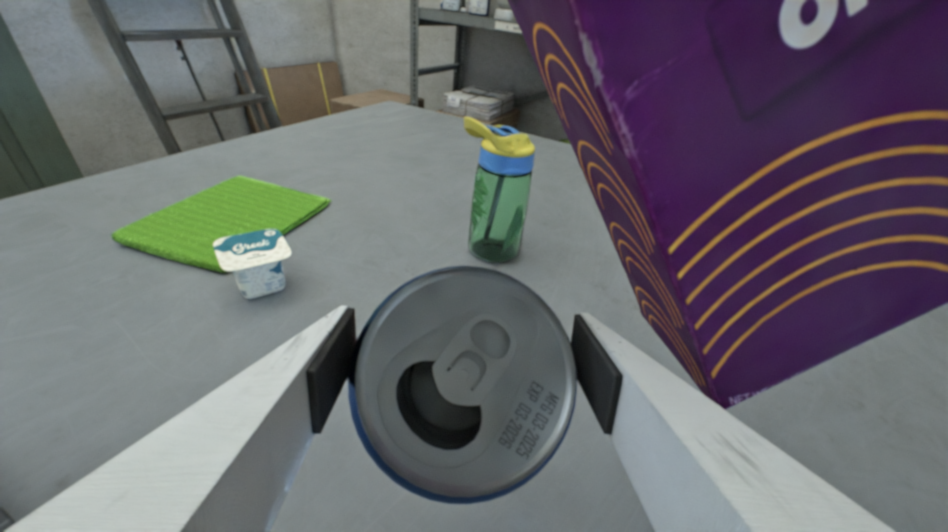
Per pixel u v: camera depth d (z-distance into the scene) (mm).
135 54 1379
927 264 109
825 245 103
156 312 368
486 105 1565
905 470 316
